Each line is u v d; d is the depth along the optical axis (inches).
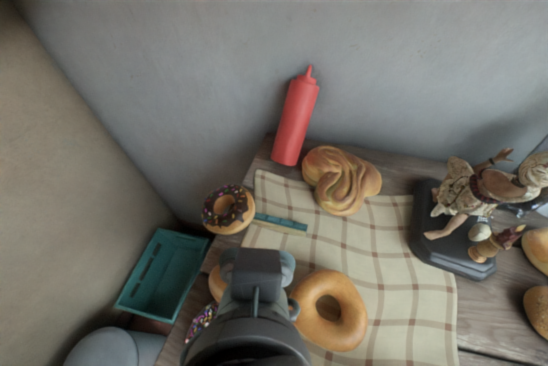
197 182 34.85
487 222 14.43
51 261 26.38
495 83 13.79
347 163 16.66
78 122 26.49
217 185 33.85
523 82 13.26
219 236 15.34
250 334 4.11
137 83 22.13
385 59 14.61
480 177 12.28
